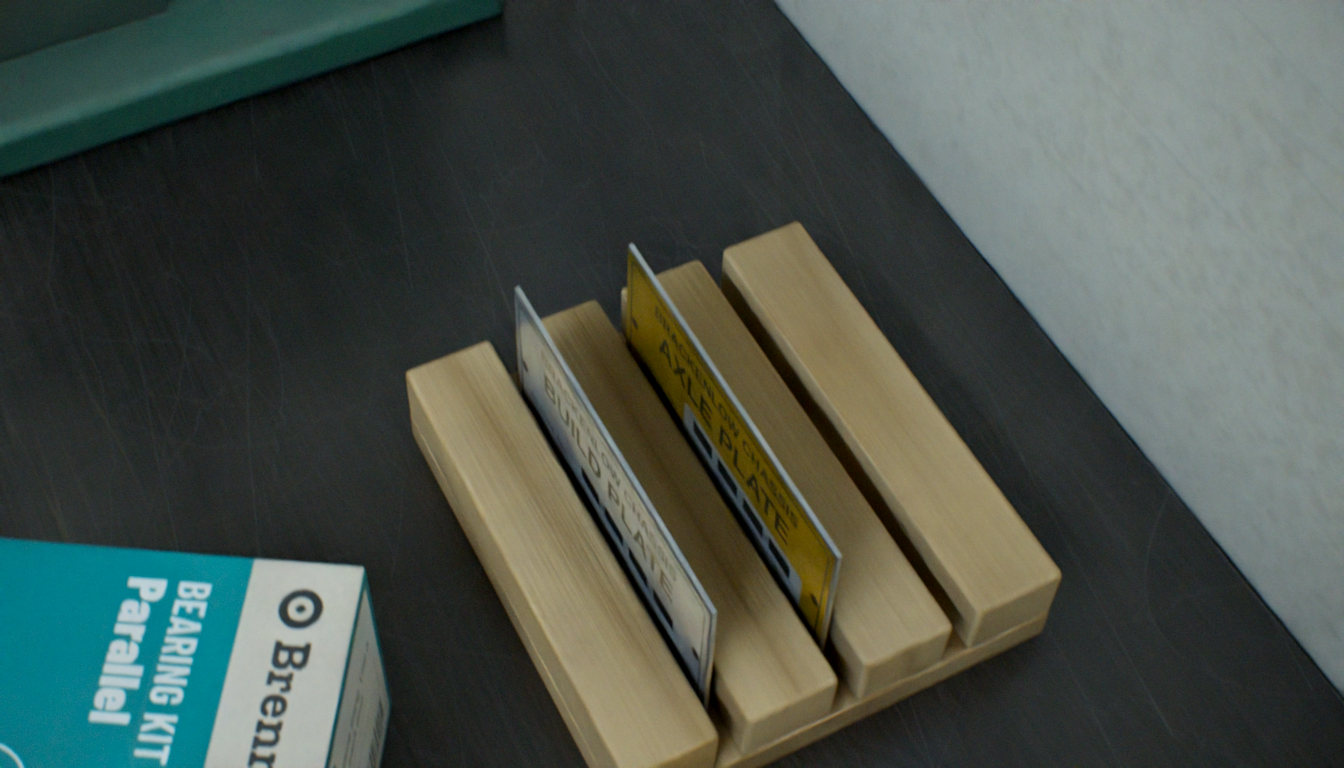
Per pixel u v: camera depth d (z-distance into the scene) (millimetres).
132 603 453
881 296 614
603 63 681
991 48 578
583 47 686
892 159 653
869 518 519
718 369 551
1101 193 551
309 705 436
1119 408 586
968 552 513
